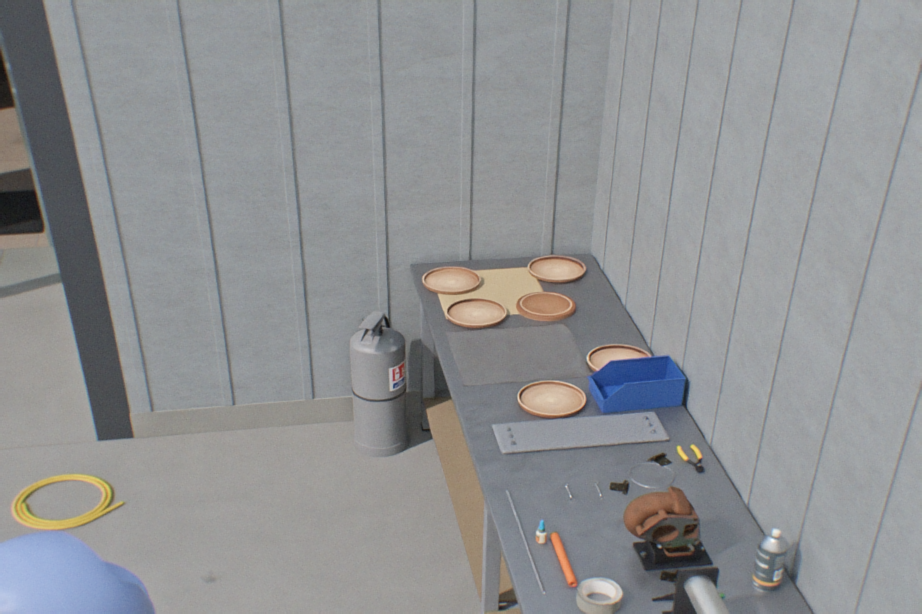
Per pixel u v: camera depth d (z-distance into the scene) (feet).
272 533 15.342
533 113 14.931
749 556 11.051
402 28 14.045
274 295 15.972
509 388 13.329
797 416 10.398
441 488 16.123
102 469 16.442
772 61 10.191
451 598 14.381
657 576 10.812
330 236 15.557
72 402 17.783
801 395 10.274
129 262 15.365
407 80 14.432
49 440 16.995
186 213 15.065
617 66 14.331
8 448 16.848
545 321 14.568
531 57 14.489
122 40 13.672
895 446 8.783
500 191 15.523
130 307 15.738
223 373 16.584
